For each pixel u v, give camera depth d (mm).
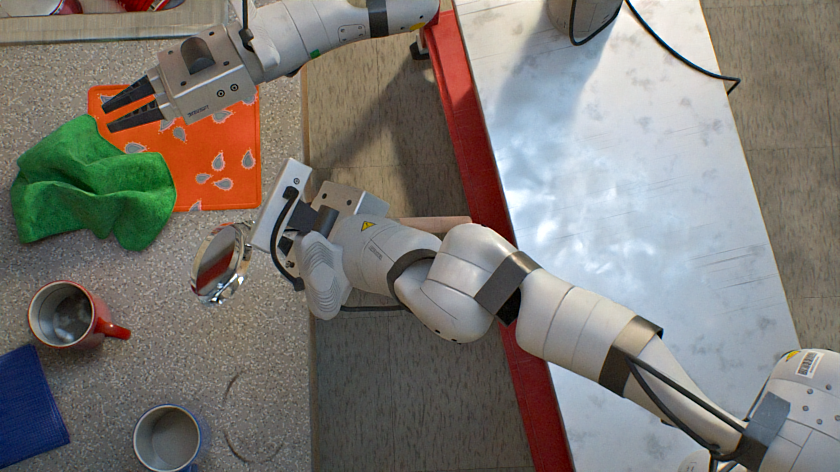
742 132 2522
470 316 1071
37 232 1532
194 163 1574
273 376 1531
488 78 1758
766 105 2532
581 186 1732
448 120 2313
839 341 2452
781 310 1705
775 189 2503
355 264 1189
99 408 1524
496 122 1747
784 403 967
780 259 2479
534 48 1765
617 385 1027
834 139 2520
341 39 1304
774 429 958
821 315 2461
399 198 2496
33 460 1513
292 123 1585
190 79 1266
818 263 2478
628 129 1746
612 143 1743
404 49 2547
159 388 1528
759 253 1718
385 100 2529
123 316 1543
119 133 1580
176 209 1564
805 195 2501
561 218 1725
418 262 1145
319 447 2413
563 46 1766
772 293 1709
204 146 1578
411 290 1107
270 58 1236
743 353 1695
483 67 1760
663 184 1733
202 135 1580
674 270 1713
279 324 1542
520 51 1764
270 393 1528
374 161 2508
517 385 2233
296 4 1288
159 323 1542
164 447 1509
